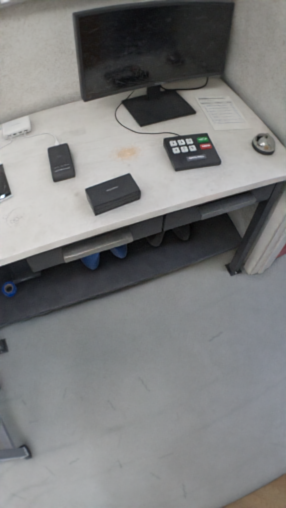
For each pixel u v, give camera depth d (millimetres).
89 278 1387
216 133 1043
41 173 946
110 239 936
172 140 974
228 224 1529
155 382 1365
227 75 1212
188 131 1043
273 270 1636
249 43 981
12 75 950
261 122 1090
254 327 1486
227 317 1513
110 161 967
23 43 862
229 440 1226
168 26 824
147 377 1376
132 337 1466
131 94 1151
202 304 1546
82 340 1455
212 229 1514
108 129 1043
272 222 1273
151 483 1134
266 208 1174
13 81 972
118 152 987
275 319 1504
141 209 880
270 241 1353
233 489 1104
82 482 1128
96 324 1494
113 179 877
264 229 1350
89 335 1467
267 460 1164
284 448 1186
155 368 1396
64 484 1118
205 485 1122
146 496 1101
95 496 1096
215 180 936
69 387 1346
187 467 1170
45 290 1356
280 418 1262
